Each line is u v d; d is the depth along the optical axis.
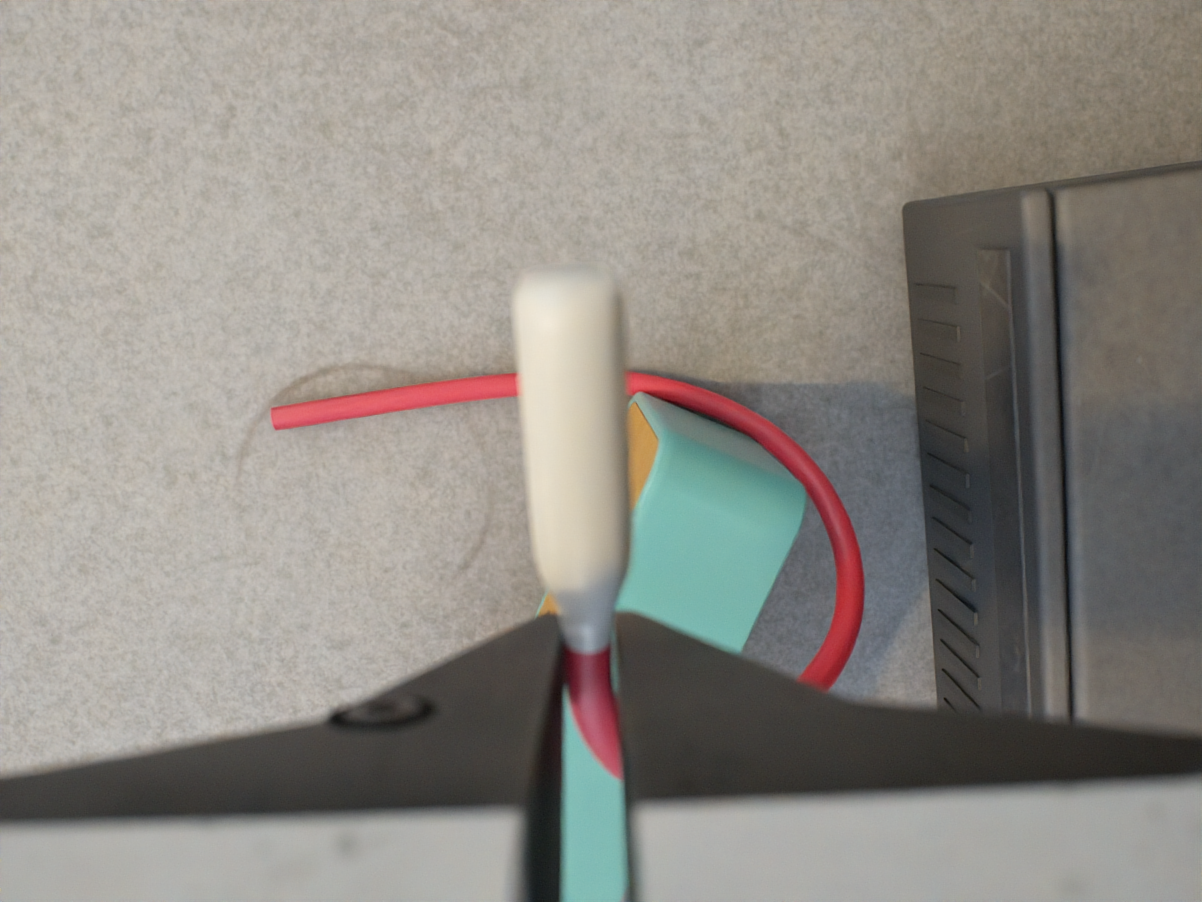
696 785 0.058
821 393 0.240
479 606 0.247
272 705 0.249
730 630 0.184
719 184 0.228
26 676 0.244
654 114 0.224
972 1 0.222
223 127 0.219
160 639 0.244
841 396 0.240
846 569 0.199
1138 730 0.062
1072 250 0.171
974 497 0.209
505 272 0.229
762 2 0.220
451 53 0.218
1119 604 0.186
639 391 0.231
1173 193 0.169
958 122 0.228
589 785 0.189
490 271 0.229
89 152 0.218
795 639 0.254
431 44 0.218
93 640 0.243
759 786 0.058
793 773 0.059
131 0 0.212
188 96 0.217
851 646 0.184
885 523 0.248
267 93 0.218
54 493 0.234
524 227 0.227
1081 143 0.231
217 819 0.057
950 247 0.201
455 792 0.058
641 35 0.220
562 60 0.220
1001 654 0.205
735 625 0.184
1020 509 0.187
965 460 0.210
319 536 0.240
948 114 0.228
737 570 0.181
